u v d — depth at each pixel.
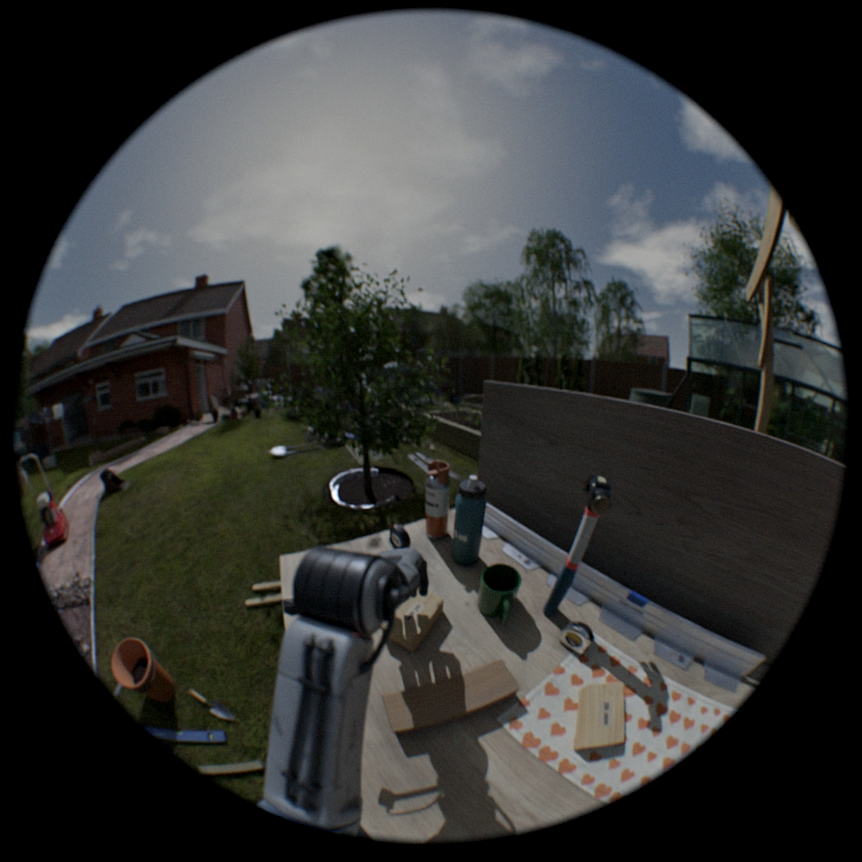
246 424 5.418
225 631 0.693
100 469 1.642
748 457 0.154
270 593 1.084
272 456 3.351
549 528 0.567
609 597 0.342
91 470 1.421
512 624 0.360
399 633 0.317
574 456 0.496
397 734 0.149
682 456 0.277
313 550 0.164
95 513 0.794
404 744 0.132
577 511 0.492
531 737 0.123
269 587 1.105
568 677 0.216
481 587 0.391
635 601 0.286
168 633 0.454
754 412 1.689
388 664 0.281
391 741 0.136
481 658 0.292
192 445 3.550
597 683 0.182
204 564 1.097
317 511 2.082
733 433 0.183
